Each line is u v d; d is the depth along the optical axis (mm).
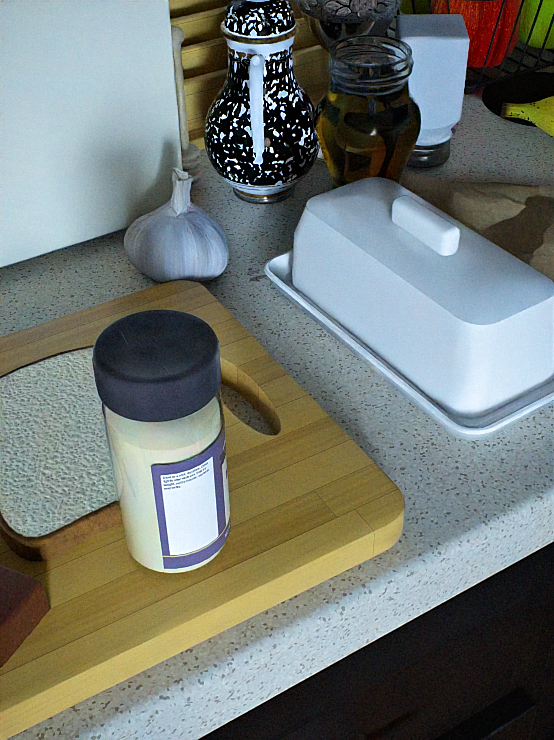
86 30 561
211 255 589
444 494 474
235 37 614
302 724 489
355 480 457
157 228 582
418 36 659
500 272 503
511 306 486
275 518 440
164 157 633
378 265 522
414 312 505
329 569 431
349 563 436
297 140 646
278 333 573
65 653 388
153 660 400
